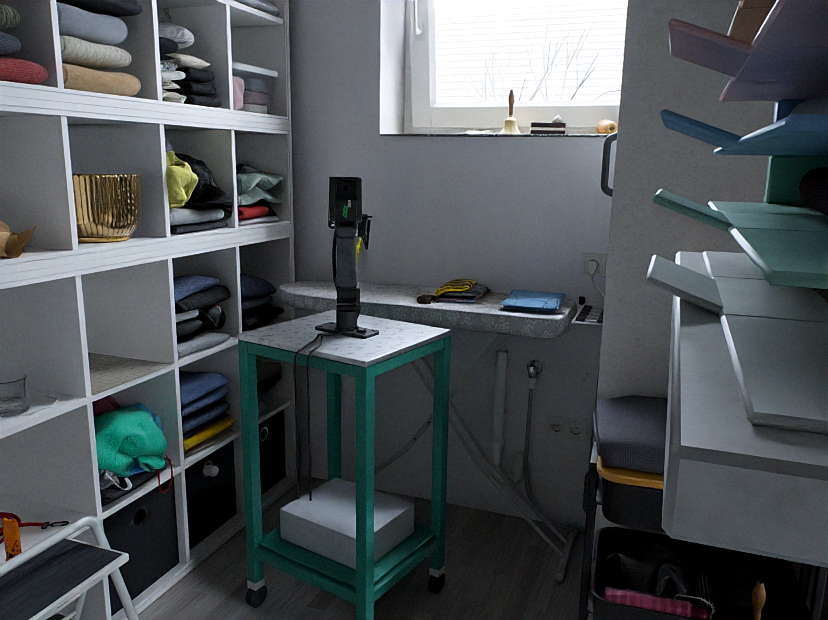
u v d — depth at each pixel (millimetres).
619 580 1632
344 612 2120
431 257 2625
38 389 1887
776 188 387
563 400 2554
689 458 132
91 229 1866
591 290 2439
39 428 1916
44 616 1378
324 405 2926
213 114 2205
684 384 171
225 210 2357
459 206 2547
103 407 2111
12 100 1542
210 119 2194
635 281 1623
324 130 2677
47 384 1871
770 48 219
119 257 1884
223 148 2337
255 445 2024
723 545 133
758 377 167
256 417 2012
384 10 2536
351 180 1851
